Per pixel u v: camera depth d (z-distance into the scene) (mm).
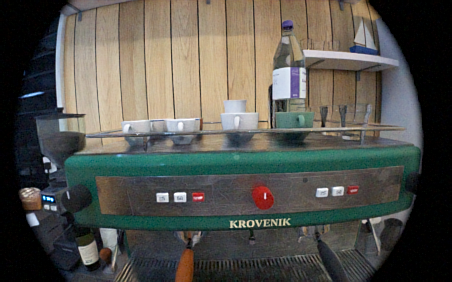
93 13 735
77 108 805
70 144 593
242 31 750
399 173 287
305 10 731
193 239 349
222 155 294
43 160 836
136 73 780
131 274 471
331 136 438
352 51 663
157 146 361
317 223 305
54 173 617
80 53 765
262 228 307
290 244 479
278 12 735
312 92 787
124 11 736
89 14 735
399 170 286
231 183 291
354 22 733
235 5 733
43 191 545
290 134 380
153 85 788
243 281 452
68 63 772
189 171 290
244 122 363
